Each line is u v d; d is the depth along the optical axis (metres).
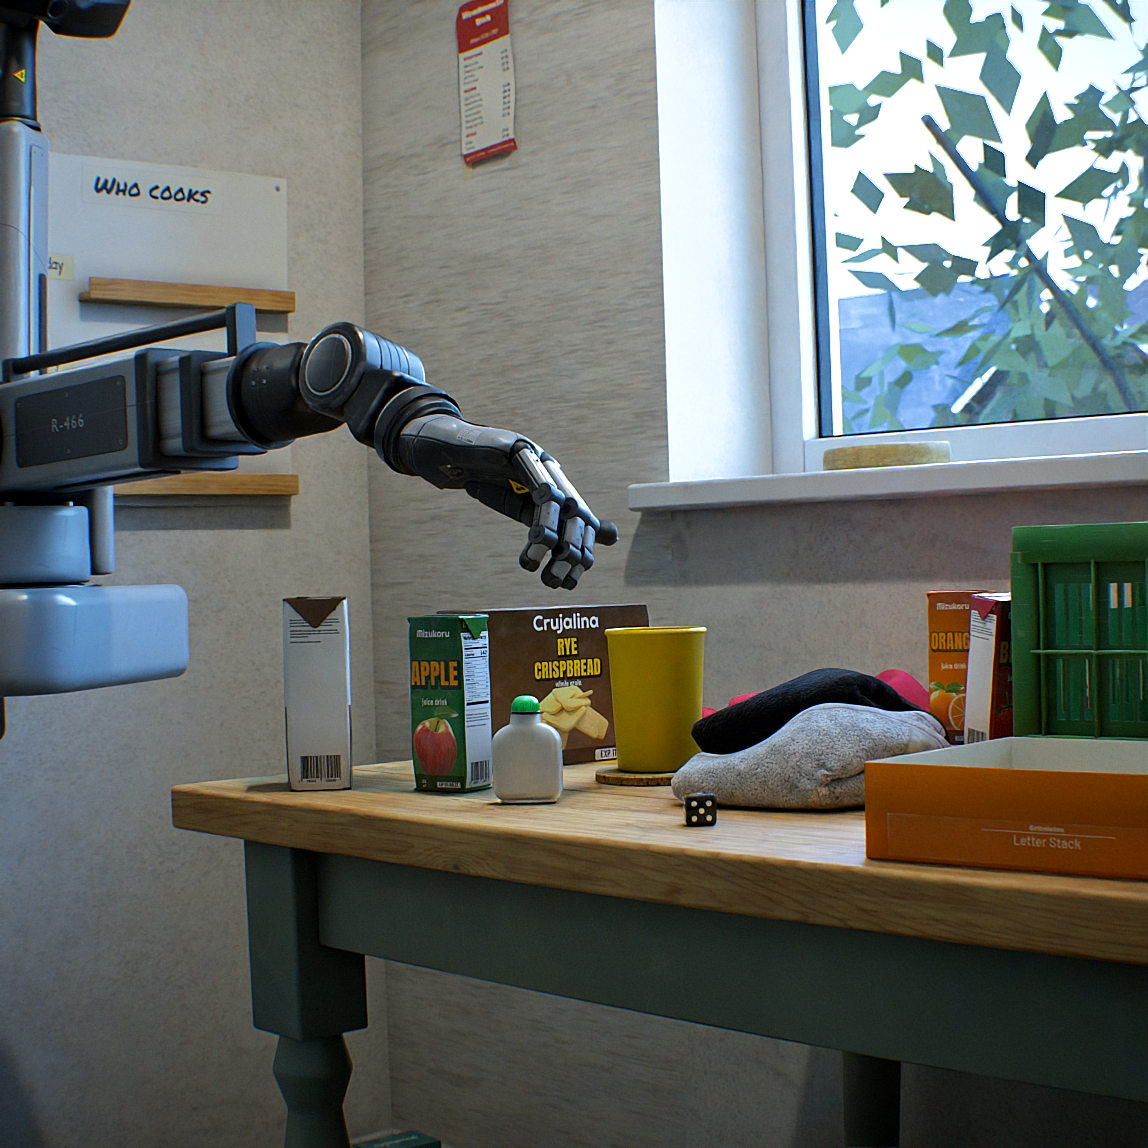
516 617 1.445
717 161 2.207
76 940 2.233
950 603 1.490
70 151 2.232
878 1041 0.997
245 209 2.394
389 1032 2.551
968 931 0.888
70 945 2.227
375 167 2.516
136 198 2.283
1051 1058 0.918
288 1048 1.368
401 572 2.497
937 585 1.887
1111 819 0.870
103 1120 2.250
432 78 2.426
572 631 1.478
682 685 1.334
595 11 2.208
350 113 2.523
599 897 1.147
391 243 2.494
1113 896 0.831
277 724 2.440
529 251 2.302
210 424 1.480
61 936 2.219
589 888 1.074
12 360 1.678
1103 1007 0.896
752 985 1.060
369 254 2.529
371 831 1.217
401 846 1.195
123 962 2.277
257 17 2.418
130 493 2.247
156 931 2.311
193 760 2.353
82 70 2.241
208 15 2.366
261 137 2.424
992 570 1.839
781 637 2.036
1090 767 1.035
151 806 2.310
